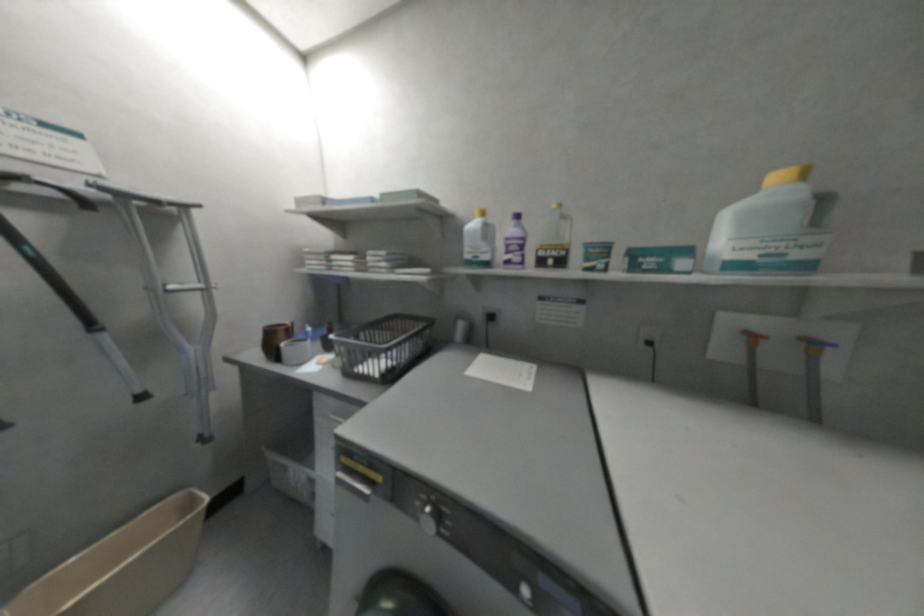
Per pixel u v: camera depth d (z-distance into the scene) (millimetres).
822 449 680
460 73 1180
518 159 1118
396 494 546
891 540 511
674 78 882
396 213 1304
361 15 1310
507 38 1076
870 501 571
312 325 1684
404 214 1328
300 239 1569
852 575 450
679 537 439
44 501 1044
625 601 365
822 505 541
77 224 998
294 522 1301
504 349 1300
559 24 995
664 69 890
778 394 900
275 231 1446
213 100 1247
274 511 1358
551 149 1054
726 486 537
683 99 878
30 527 1042
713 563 419
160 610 1129
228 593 1125
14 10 965
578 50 978
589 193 1016
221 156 1257
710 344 927
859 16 769
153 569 1089
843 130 784
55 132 977
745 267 733
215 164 1240
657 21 889
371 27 1350
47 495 1044
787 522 497
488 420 660
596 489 490
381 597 558
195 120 1198
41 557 1073
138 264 1057
